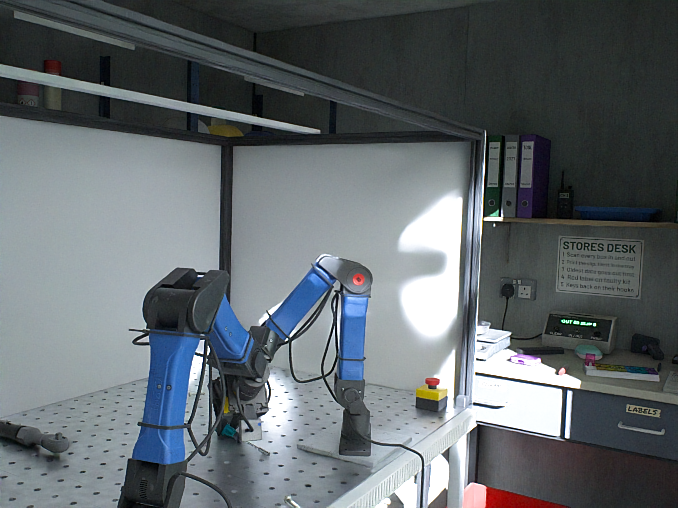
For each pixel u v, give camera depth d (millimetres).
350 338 1512
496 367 2267
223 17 3197
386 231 2033
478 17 2874
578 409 2159
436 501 2915
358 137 2039
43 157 1721
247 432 1341
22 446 1483
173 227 2135
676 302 2537
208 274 1086
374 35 3132
